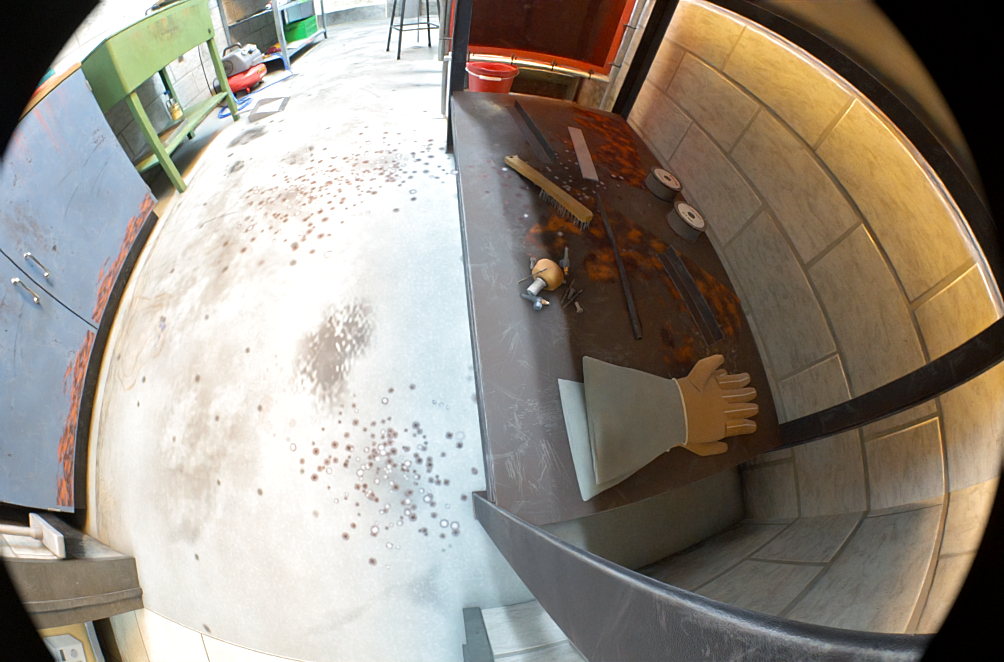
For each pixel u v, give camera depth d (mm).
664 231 613
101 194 383
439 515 569
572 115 793
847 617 95
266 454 557
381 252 780
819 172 328
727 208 643
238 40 1036
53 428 254
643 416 385
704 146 654
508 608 491
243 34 1046
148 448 486
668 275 558
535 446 406
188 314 641
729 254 674
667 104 736
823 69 182
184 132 708
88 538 281
